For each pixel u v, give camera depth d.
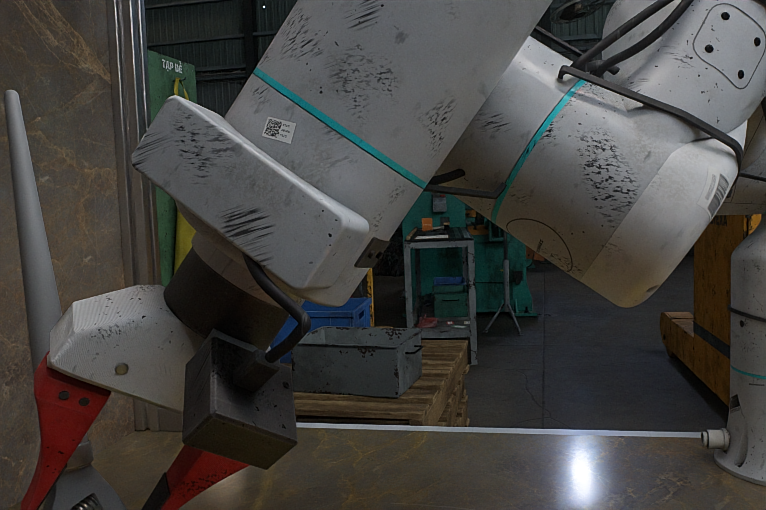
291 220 0.274
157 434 1.049
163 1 12.206
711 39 0.363
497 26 0.296
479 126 0.365
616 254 0.352
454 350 3.066
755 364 0.801
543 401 3.609
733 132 0.375
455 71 0.295
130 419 1.058
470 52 0.295
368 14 0.285
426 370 2.736
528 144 0.359
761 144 0.749
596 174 0.347
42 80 0.879
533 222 0.371
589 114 0.354
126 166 1.037
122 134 1.030
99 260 0.991
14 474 0.815
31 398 0.847
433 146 0.311
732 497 0.761
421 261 6.301
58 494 0.357
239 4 11.744
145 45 1.048
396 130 0.295
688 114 0.351
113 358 0.318
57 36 0.909
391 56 0.285
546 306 6.551
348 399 2.432
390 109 0.291
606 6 10.646
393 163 0.301
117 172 1.037
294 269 0.273
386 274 9.559
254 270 0.277
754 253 0.796
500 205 0.379
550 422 3.277
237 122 0.306
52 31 0.899
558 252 0.375
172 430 1.059
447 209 6.243
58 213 0.905
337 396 2.440
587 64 0.364
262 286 0.275
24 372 0.836
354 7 0.286
